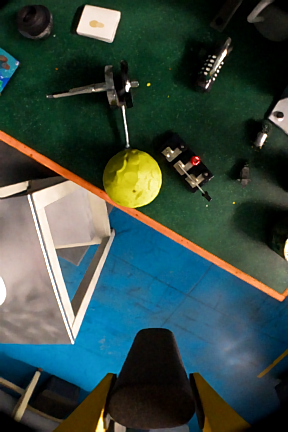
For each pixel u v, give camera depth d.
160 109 0.373
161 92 0.366
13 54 0.352
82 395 1.666
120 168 0.324
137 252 1.296
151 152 0.392
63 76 0.362
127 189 0.330
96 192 0.415
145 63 0.354
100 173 0.405
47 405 1.517
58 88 0.368
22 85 0.367
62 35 0.344
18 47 0.349
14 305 0.485
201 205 0.415
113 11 0.322
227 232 0.428
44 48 0.350
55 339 0.508
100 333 1.466
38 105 0.376
